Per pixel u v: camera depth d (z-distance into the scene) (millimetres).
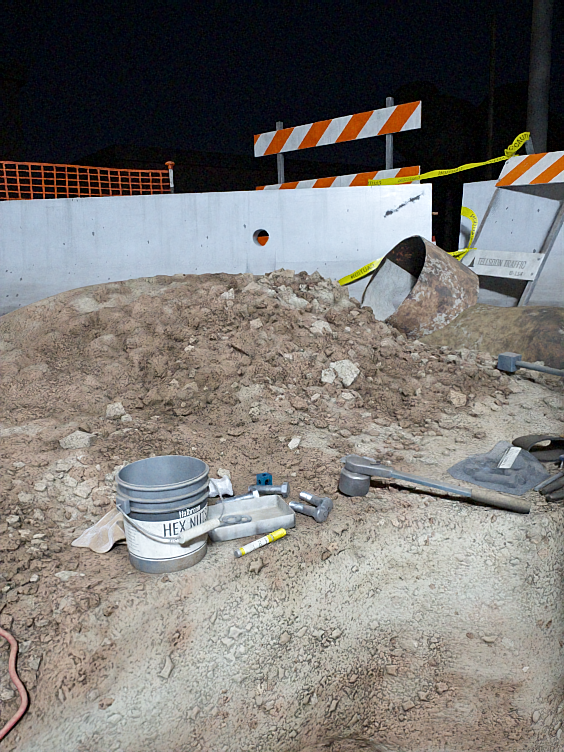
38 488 1509
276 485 1586
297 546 1330
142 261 4223
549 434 2045
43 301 2891
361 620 1428
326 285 3004
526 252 3739
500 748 1500
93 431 1881
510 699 1476
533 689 1466
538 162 3607
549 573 1428
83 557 1290
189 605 1191
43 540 1360
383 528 1446
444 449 1899
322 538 1364
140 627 1135
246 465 1792
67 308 2817
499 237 3857
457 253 3855
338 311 2953
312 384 2253
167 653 1165
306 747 1490
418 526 1441
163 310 2615
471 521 1443
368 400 2222
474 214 3803
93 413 2091
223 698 1248
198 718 1216
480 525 1434
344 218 4039
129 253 4228
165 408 2060
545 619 1446
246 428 1952
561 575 1440
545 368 2378
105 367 2384
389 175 4963
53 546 1318
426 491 1584
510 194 3791
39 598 1187
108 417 1978
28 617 1134
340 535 1394
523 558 1392
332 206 4040
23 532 1360
